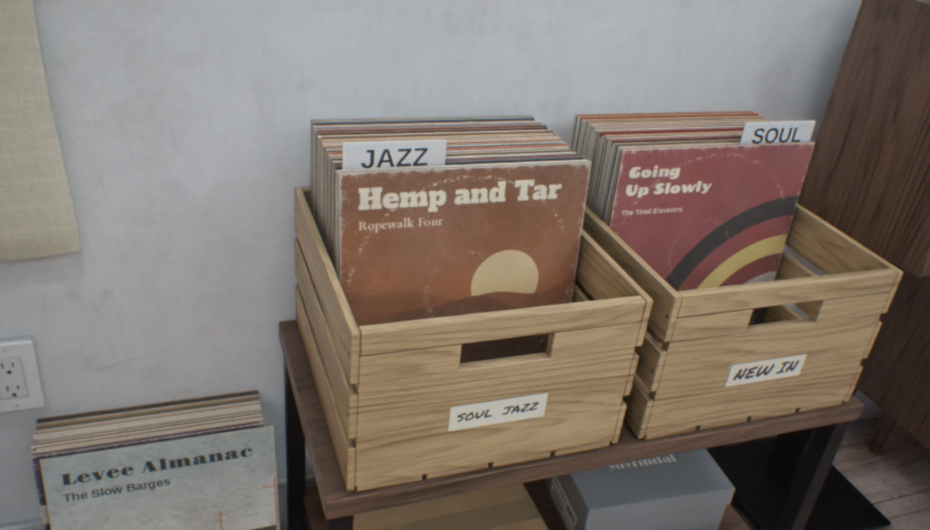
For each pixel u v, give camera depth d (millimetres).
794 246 1214
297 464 1302
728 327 983
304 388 1062
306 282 1057
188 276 1128
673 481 1300
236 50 996
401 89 1095
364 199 908
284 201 1120
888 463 1746
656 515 1284
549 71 1157
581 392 953
